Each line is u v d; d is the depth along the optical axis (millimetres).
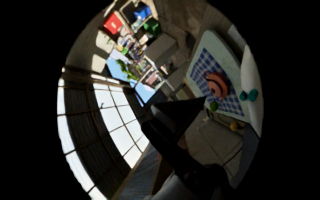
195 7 350
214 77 190
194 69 333
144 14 856
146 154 1332
